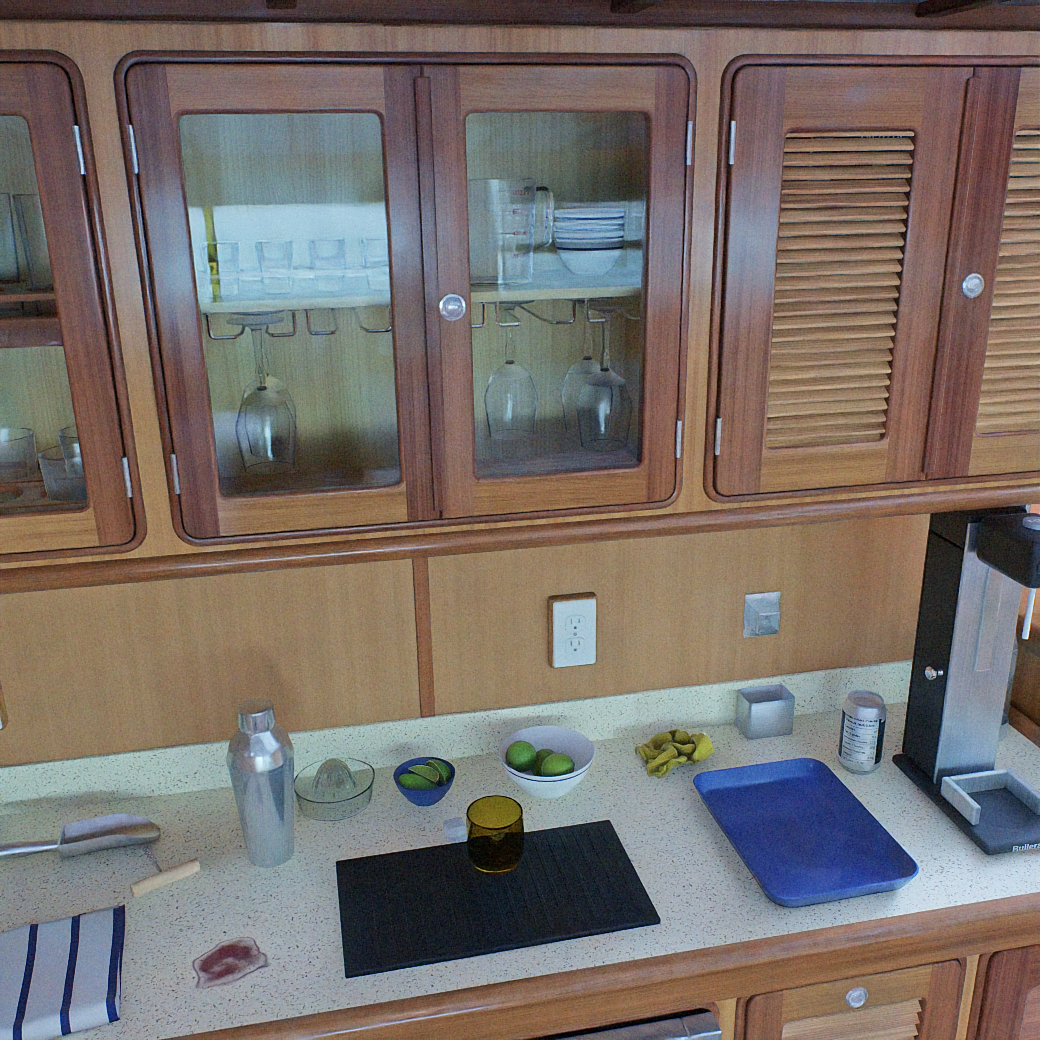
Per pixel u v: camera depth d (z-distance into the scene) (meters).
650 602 1.681
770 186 1.196
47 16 1.245
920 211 1.243
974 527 1.429
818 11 1.427
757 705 1.706
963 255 1.273
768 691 1.767
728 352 1.250
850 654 1.796
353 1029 1.148
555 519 1.285
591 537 1.288
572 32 1.109
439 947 1.267
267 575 1.533
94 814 1.556
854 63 1.176
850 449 1.327
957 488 1.392
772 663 1.768
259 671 1.579
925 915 1.295
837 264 1.256
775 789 1.586
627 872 1.396
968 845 1.454
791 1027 1.317
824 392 1.305
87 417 1.121
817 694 1.797
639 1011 1.224
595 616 1.642
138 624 1.516
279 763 1.373
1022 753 1.677
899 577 1.766
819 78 1.168
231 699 1.584
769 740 1.727
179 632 1.533
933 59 1.192
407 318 1.158
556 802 1.567
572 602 1.625
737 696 1.752
